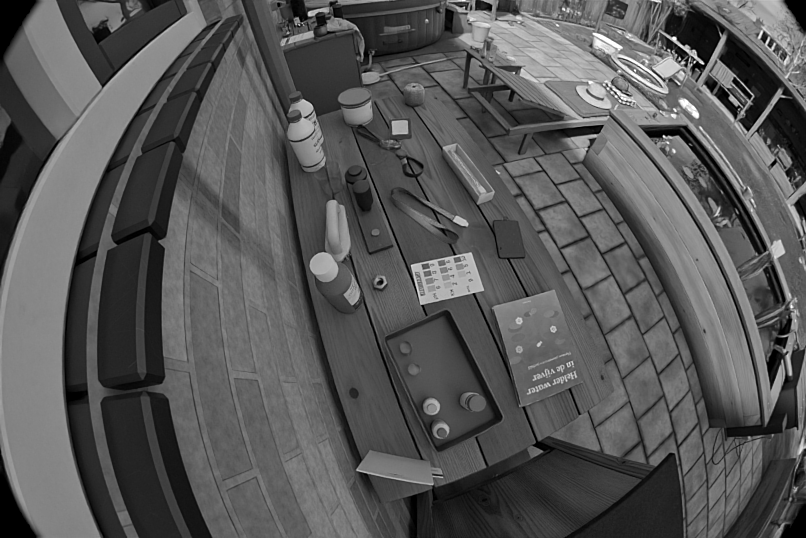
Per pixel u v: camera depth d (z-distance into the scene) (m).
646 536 0.228
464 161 0.769
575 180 1.775
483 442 0.483
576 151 1.911
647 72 2.846
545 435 0.478
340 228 0.650
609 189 1.671
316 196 0.739
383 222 0.679
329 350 0.569
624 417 1.112
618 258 1.512
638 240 1.545
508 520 0.452
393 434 0.496
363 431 0.499
